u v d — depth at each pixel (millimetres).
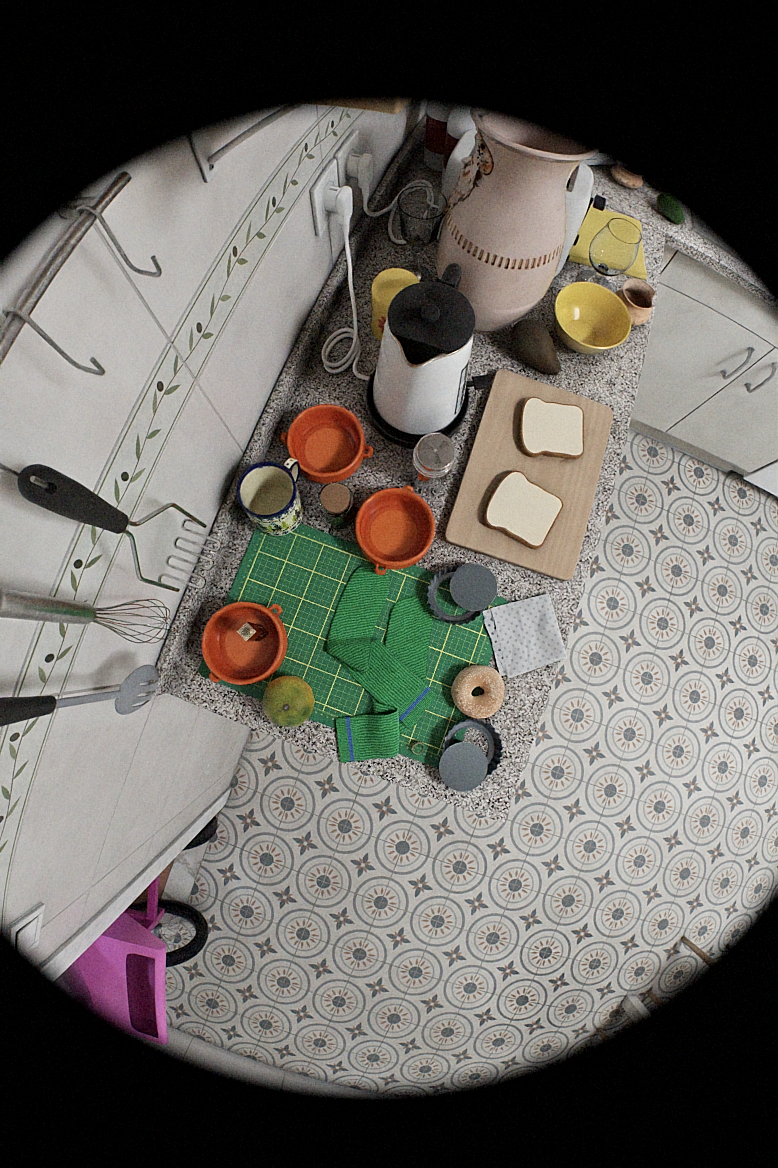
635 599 1633
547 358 736
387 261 802
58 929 588
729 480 1688
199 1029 1446
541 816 1546
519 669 710
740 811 1539
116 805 693
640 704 1589
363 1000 1468
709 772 1558
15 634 368
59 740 484
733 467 1641
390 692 702
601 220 811
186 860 1528
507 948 1490
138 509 492
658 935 1486
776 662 1604
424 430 714
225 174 382
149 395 434
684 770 1560
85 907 673
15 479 314
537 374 774
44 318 279
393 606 722
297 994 1470
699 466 1694
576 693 1595
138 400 421
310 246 633
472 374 774
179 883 1518
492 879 1521
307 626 721
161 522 550
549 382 772
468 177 528
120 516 358
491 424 746
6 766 402
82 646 476
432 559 736
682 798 1548
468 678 685
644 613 1627
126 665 587
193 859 1529
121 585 513
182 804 1062
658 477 1687
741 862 1514
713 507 1675
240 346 568
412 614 719
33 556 361
